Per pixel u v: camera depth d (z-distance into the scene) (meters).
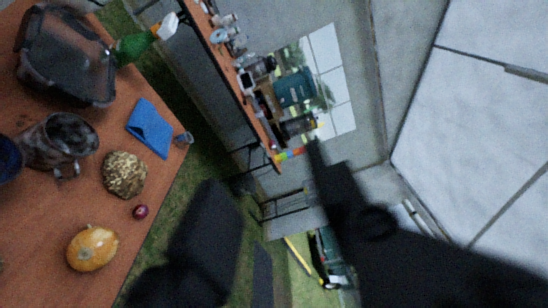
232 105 2.628
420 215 2.468
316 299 4.728
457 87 2.088
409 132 2.847
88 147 0.403
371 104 2.697
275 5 2.031
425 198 2.614
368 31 2.192
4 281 0.290
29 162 0.346
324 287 5.796
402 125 2.900
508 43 1.636
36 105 0.396
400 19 2.179
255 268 2.552
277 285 3.001
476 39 1.883
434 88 2.381
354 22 2.143
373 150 3.150
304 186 3.081
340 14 2.098
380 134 2.977
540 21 1.434
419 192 2.717
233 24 2.111
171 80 2.261
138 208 0.495
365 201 0.058
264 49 2.260
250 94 1.822
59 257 0.352
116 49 0.557
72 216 0.388
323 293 5.658
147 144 0.613
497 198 1.754
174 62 2.300
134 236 0.486
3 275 0.291
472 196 1.975
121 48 0.554
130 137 0.573
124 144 0.548
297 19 2.105
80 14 0.537
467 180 2.017
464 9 1.981
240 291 2.100
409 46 2.338
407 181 2.885
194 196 0.084
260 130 2.068
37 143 0.329
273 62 2.045
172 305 0.058
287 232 3.058
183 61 2.299
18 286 0.300
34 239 0.331
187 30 2.126
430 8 2.132
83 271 0.353
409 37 2.284
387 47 2.335
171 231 1.546
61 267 0.350
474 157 1.936
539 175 1.471
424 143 2.570
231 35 2.009
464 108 2.020
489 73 1.787
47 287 0.327
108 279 0.407
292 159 3.188
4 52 0.378
